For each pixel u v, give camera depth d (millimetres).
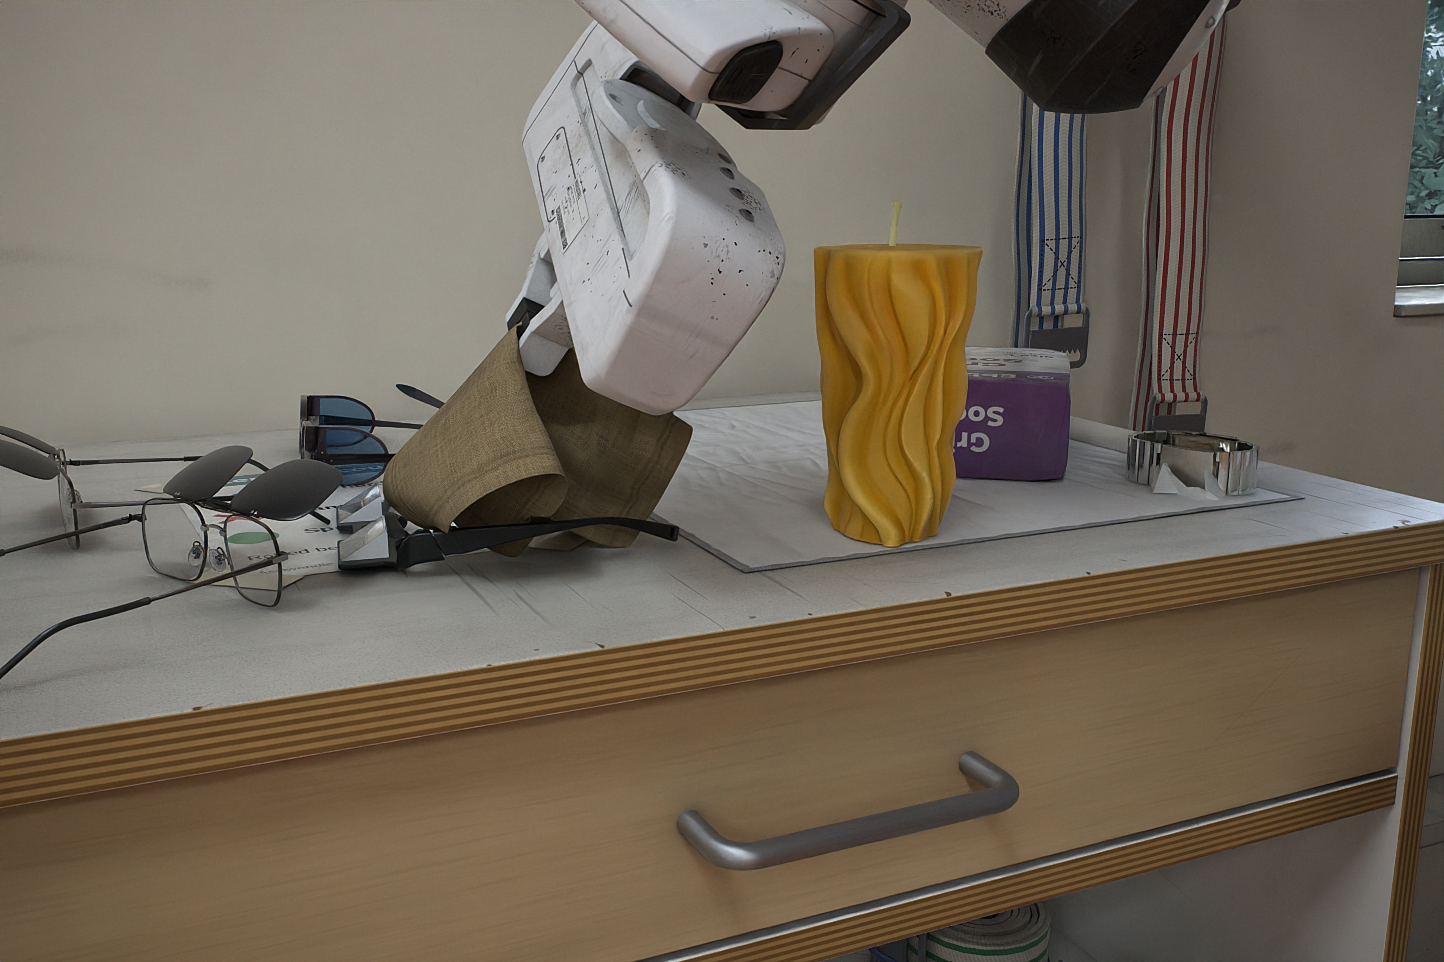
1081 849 612
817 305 591
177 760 414
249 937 450
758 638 495
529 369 551
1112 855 615
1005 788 532
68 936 425
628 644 473
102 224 826
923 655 546
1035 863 599
